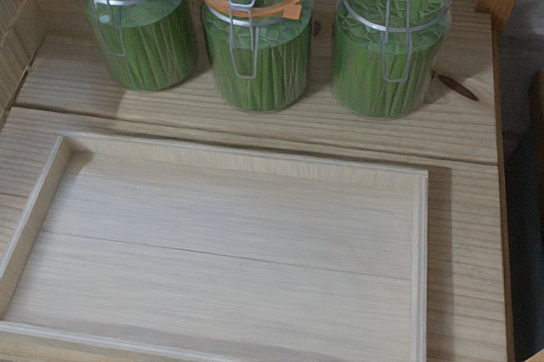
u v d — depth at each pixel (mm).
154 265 456
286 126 536
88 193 495
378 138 525
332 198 484
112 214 483
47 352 427
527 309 727
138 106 555
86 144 507
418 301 408
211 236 468
